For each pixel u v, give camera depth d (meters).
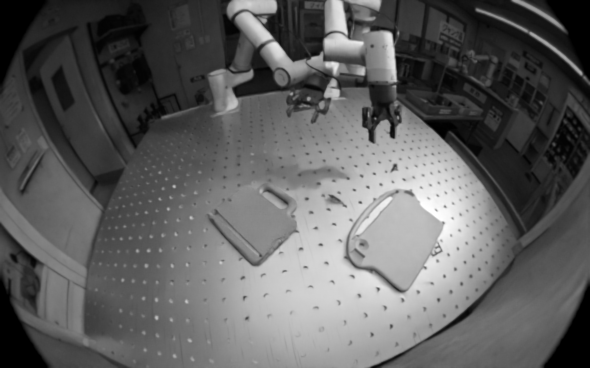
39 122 0.336
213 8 1.647
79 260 0.659
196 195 0.569
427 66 2.929
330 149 0.705
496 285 0.278
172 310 0.325
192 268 0.408
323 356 0.274
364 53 0.410
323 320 0.331
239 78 0.904
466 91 2.370
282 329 0.320
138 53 1.603
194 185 0.599
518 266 0.260
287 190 0.592
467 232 0.433
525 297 0.108
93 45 0.707
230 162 0.671
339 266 0.415
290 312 0.350
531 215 0.626
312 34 2.209
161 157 0.718
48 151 0.475
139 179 0.629
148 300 0.330
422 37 2.452
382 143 0.732
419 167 0.634
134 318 0.284
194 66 2.203
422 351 0.212
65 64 0.538
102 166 1.563
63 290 0.272
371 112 0.441
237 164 0.663
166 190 0.586
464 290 0.317
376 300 0.351
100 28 0.659
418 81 1.613
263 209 0.509
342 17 0.482
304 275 0.404
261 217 0.492
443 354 0.152
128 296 0.322
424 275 0.373
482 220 0.452
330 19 0.479
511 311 0.114
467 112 1.268
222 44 2.096
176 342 0.270
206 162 0.677
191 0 1.441
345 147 0.712
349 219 0.505
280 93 1.093
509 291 0.186
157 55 1.849
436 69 2.895
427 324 0.286
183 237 0.466
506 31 1.215
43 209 0.403
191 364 0.239
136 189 0.591
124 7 0.936
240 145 0.738
